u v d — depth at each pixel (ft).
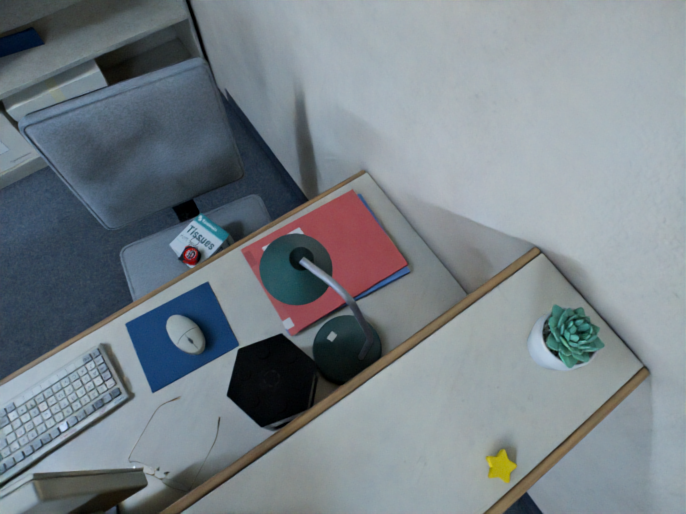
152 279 4.313
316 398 3.046
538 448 1.945
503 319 2.190
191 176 4.082
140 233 6.174
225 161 4.136
